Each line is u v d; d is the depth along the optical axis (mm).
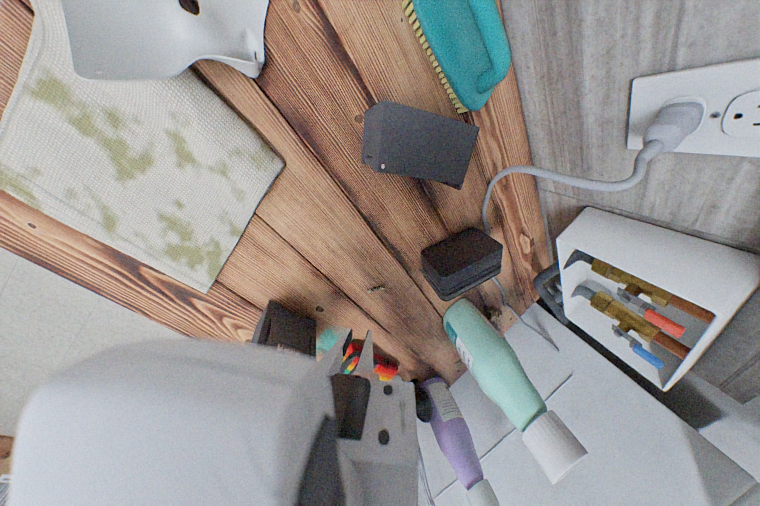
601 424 373
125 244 205
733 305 169
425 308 406
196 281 245
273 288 288
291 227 263
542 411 276
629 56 172
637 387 365
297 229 267
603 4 166
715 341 252
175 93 165
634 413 352
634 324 311
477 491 351
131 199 194
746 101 130
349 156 251
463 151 205
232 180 206
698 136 161
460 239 336
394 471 84
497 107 285
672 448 308
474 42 213
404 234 322
